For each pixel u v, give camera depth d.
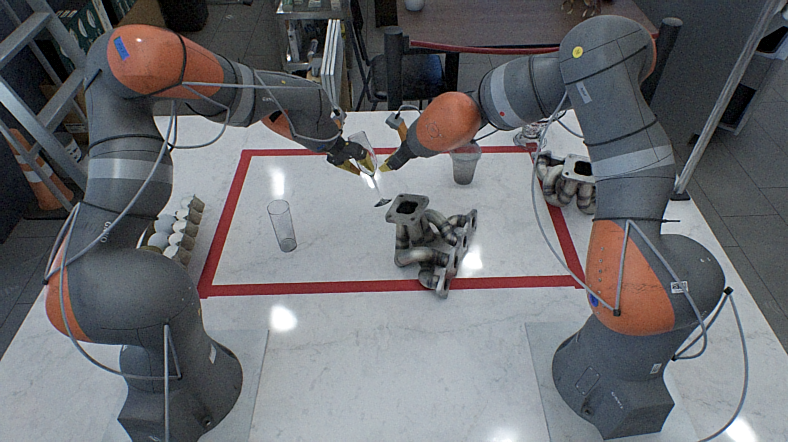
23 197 2.686
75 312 0.842
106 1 3.264
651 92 2.102
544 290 1.373
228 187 1.681
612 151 0.882
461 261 1.448
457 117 1.136
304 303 1.353
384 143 1.837
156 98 0.927
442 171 1.724
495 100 1.042
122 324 0.848
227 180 1.706
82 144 3.105
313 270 1.431
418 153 1.274
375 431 1.114
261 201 1.632
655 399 0.990
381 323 1.307
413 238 1.385
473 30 2.436
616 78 0.839
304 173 1.726
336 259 1.458
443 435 1.106
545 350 1.236
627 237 0.861
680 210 1.580
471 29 2.443
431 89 2.643
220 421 1.120
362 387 1.186
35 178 2.556
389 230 1.536
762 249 2.452
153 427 0.998
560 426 1.107
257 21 4.270
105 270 0.854
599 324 1.047
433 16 2.548
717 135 3.088
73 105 2.724
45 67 2.565
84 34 2.973
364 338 1.277
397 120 1.299
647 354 0.983
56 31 2.466
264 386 1.191
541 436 1.102
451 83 2.841
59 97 2.406
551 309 1.330
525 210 1.588
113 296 0.837
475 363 1.225
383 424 1.125
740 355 1.232
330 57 2.578
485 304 1.344
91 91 0.914
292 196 1.647
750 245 2.471
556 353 1.212
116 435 1.106
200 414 1.102
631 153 0.867
